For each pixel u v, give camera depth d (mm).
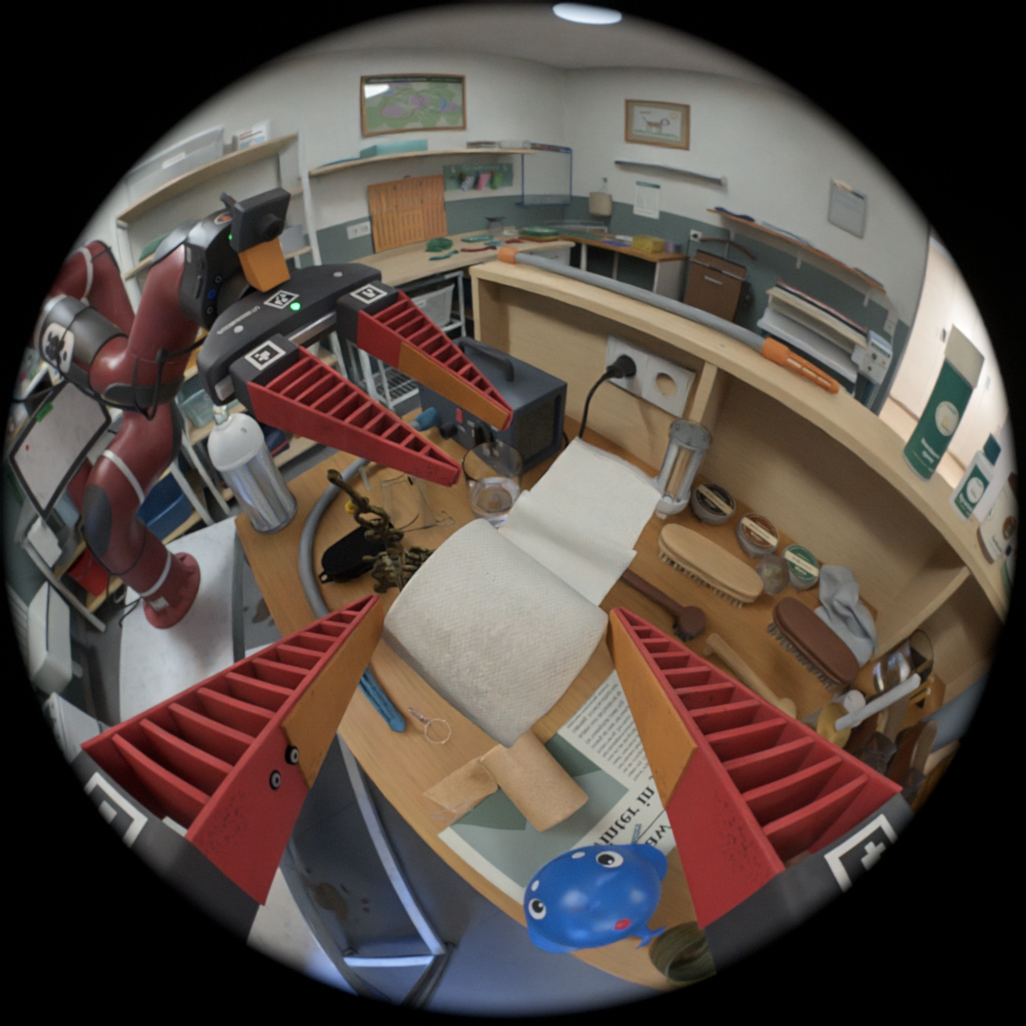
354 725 387
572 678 115
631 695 106
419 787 343
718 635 453
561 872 232
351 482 647
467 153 1733
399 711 402
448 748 375
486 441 600
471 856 289
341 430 179
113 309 308
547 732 388
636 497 230
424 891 758
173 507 1431
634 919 172
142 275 986
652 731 86
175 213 910
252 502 517
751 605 477
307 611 485
